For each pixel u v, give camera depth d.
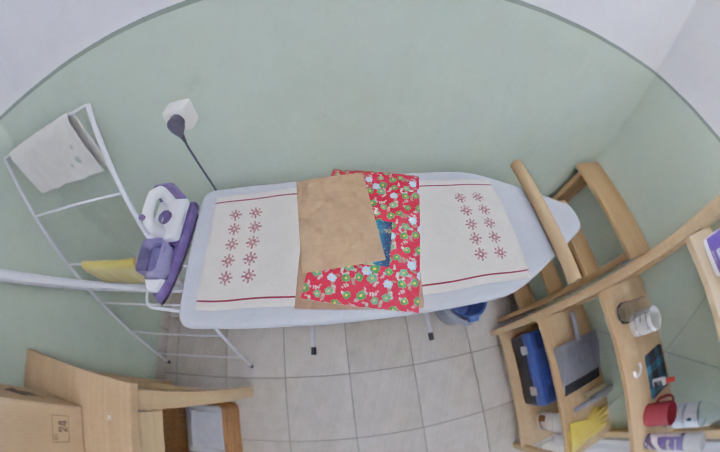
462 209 0.630
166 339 1.164
